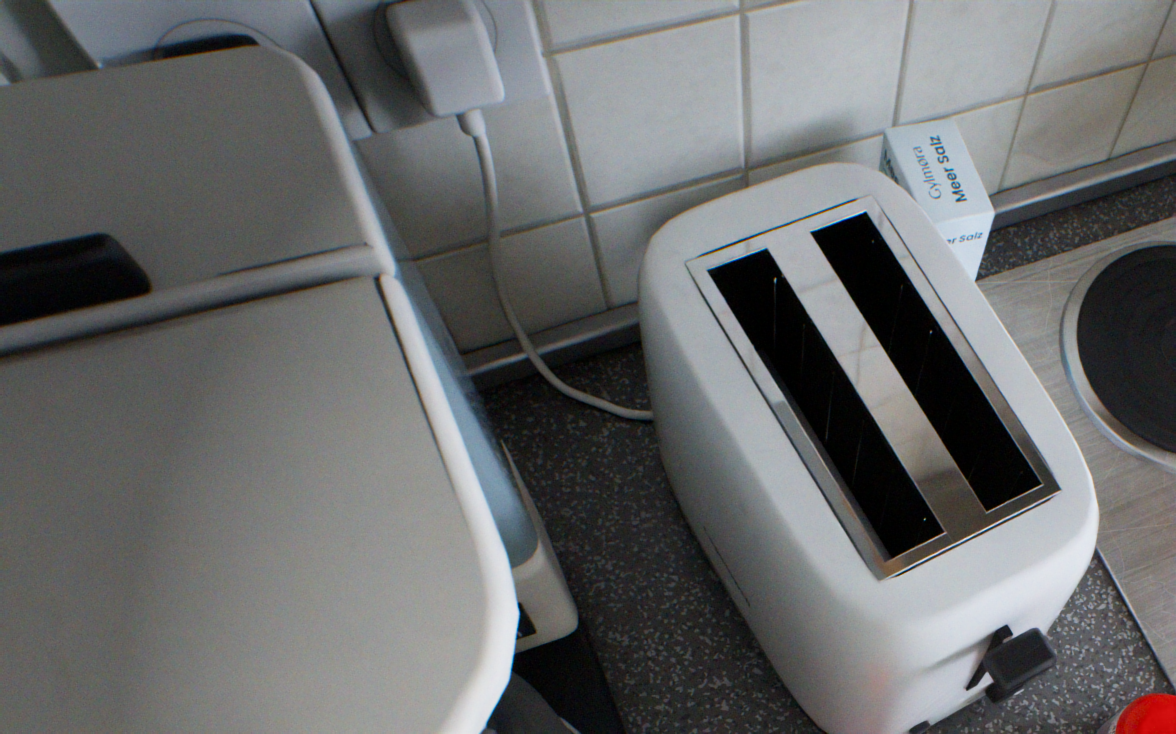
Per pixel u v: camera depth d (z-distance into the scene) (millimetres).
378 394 265
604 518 612
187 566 244
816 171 481
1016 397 469
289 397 260
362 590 251
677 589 609
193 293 264
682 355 444
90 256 244
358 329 268
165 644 239
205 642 241
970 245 583
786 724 601
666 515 621
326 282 276
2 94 267
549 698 557
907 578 434
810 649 488
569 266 580
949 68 581
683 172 557
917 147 564
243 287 268
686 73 499
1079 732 635
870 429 460
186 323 260
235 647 242
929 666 463
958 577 439
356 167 288
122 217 264
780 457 437
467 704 250
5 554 237
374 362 267
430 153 472
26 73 366
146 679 236
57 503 242
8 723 228
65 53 366
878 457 469
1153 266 721
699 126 533
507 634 260
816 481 438
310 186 277
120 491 246
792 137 571
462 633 253
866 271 511
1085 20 598
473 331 591
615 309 627
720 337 447
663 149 535
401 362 268
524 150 495
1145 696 591
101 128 269
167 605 241
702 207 464
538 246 555
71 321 256
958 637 450
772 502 432
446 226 514
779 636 528
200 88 278
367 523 255
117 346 255
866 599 428
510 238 541
